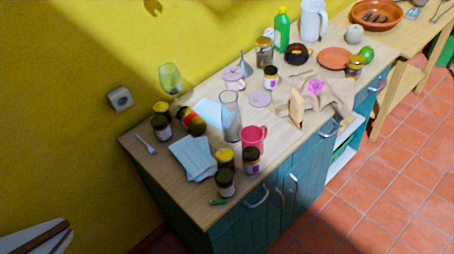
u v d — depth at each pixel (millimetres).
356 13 1892
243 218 1220
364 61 1399
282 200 1305
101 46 1045
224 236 1181
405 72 2344
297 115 1153
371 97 1714
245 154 1043
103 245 1591
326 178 1944
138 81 1221
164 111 1215
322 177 1718
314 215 1902
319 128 1290
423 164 2061
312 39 1564
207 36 1349
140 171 1415
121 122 1267
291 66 1468
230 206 1042
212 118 1274
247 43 1557
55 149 1124
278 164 1143
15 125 984
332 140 1497
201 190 1084
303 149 1287
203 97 1353
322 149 1462
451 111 2329
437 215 1836
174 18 1187
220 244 1194
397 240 1765
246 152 1048
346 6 2057
